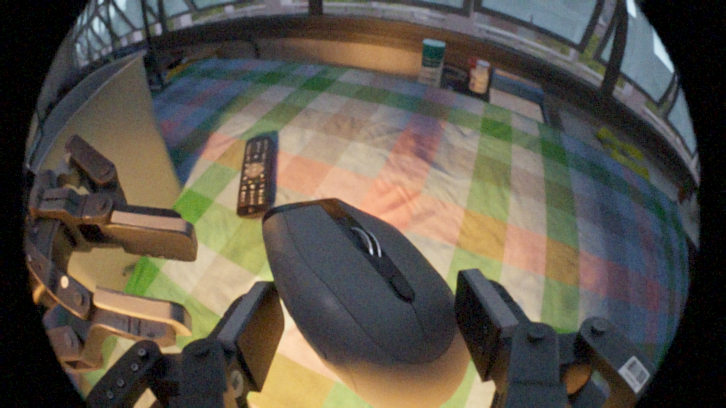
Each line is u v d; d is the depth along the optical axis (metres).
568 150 0.536
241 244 0.377
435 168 0.477
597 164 0.513
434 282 0.107
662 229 0.379
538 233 0.390
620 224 0.396
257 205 0.394
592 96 0.887
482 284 0.081
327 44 1.255
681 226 0.376
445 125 0.562
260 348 0.075
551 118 1.055
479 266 0.358
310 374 0.271
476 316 0.076
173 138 0.549
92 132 0.207
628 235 0.377
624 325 0.264
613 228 0.391
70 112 0.289
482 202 0.430
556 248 0.371
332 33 1.193
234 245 0.376
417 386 0.074
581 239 0.379
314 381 0.265
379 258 0.102
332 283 0.080
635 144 0.852
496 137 0.545
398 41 1.116
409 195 0.438
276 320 0.093
